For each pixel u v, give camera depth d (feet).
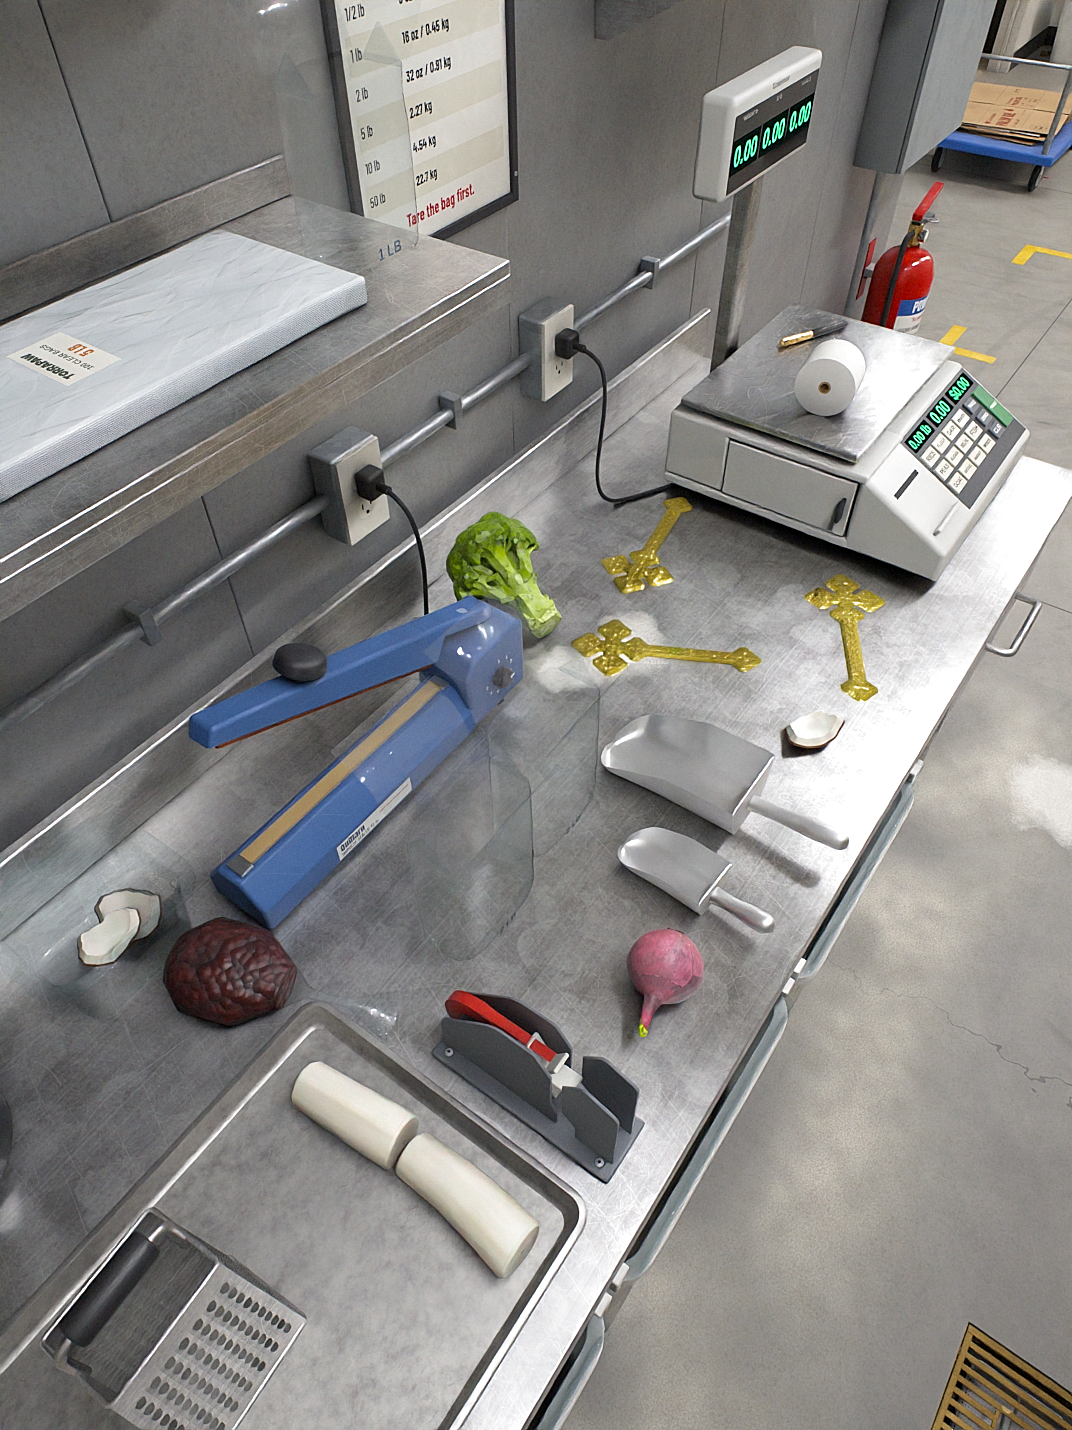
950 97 6.817
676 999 2.984
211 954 2.976
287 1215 2.680
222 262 2.545
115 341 2.261
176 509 2.122
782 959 3.191
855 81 6.235
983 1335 4.994
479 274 2.642
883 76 6.371
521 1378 2.433
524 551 4.160
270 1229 2.657
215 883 3.302
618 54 4.119
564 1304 2.538
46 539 1.894
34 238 2.487
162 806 3.654
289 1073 2.946
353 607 4.080
